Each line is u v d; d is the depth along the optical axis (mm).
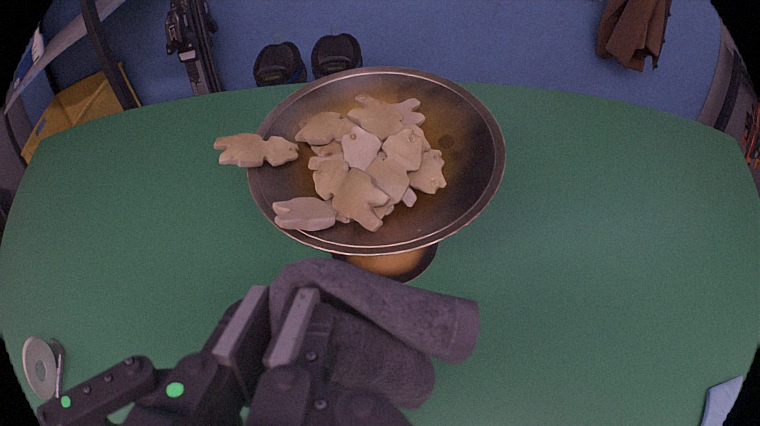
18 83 570
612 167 434
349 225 248
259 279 375
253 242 401
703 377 254
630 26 668
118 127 564
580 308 334
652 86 967
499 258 373
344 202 236
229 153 255
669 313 313
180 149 500
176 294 368
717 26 541
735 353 247
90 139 561
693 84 878
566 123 484
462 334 111
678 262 346
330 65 770
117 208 446
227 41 1013
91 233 424
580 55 953
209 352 89
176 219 426
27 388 249
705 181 415
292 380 73
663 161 439
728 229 360
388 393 156
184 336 340
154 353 328
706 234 362
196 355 80
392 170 244
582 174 429
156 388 73
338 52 884
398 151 246
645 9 584
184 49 805
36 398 249
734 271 320
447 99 306
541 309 338
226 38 1002
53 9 594
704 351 273
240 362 86
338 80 324
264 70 756
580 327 323
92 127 586
